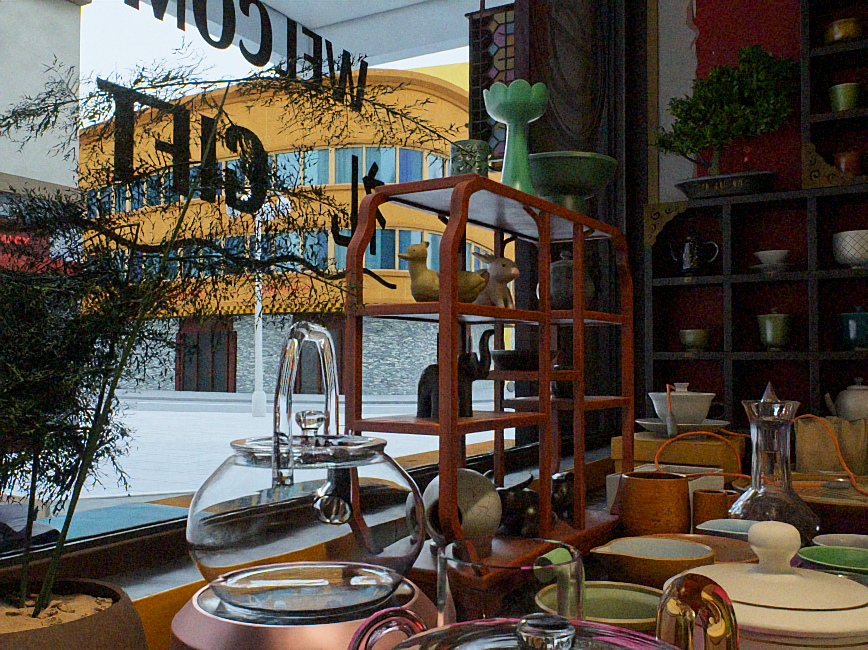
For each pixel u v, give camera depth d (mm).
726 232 1601
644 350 1785
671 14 1790
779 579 369
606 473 1447
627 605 522
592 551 574
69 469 421
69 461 408
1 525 606
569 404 879
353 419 704
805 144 1536
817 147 1638
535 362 843
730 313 1591
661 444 1206
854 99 1540
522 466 1325
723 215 1605
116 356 395
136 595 588
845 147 1614
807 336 1633
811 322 1522
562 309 953
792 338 1646
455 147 796
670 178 1777
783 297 1657
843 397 1521
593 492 1387
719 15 1740
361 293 715
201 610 475
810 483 1000
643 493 896
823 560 691
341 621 457
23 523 653
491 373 836
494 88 865
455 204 677
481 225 894
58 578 394
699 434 1232
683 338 1668
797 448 1166
